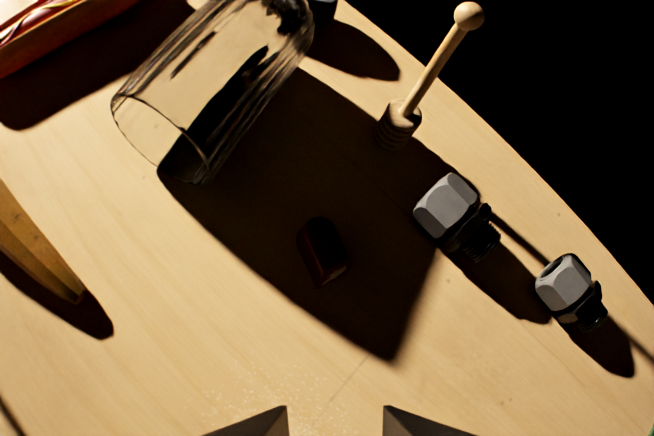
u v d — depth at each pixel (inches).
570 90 74.90
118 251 7.24
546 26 66.93
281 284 8.33
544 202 11.13
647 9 86.00
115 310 6.97
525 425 9.37
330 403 8.07
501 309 9.88
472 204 8.84
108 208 7.33
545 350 10.04
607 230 68.73
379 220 9.39
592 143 73.00
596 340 10.67
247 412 7.47
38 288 6.34
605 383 10.46
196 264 7.80
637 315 11.44
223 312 7.78
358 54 10.32
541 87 72.04
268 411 3.42
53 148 7.01
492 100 66.81
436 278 9.51
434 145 10.37
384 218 9.44
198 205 8.08
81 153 7.28
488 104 66.26
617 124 77.64
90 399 6.32
